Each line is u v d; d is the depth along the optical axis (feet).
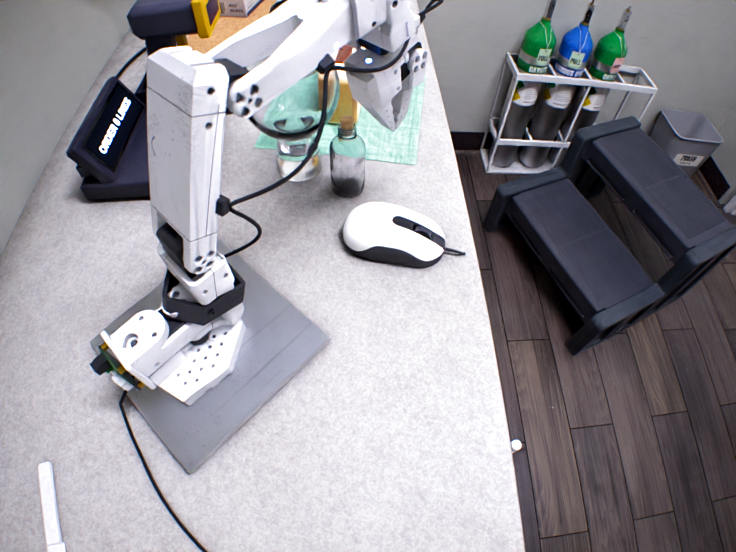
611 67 4.462
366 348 1.336
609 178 4.418
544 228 4.544
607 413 4.124
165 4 1.476
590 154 4.571
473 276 1.484
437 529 1.060
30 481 1.059
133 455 1.132
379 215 1.462
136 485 1.087
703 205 4.039
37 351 1.284
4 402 1.180
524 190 4.802
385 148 1.812
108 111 1.587
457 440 1.189
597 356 4.464
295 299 1.422
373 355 1.324
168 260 1.021
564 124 5.461
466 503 1.097
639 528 3.496
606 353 4.483
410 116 1.934
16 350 1.281
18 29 1.474
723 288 4.967
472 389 1.271
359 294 1.437
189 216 0.844
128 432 1.167
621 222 5.498
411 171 1.746
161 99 0.745
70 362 1.272
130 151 1.659
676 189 4.142
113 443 1.146
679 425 4.029
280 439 1.181
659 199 4.047
